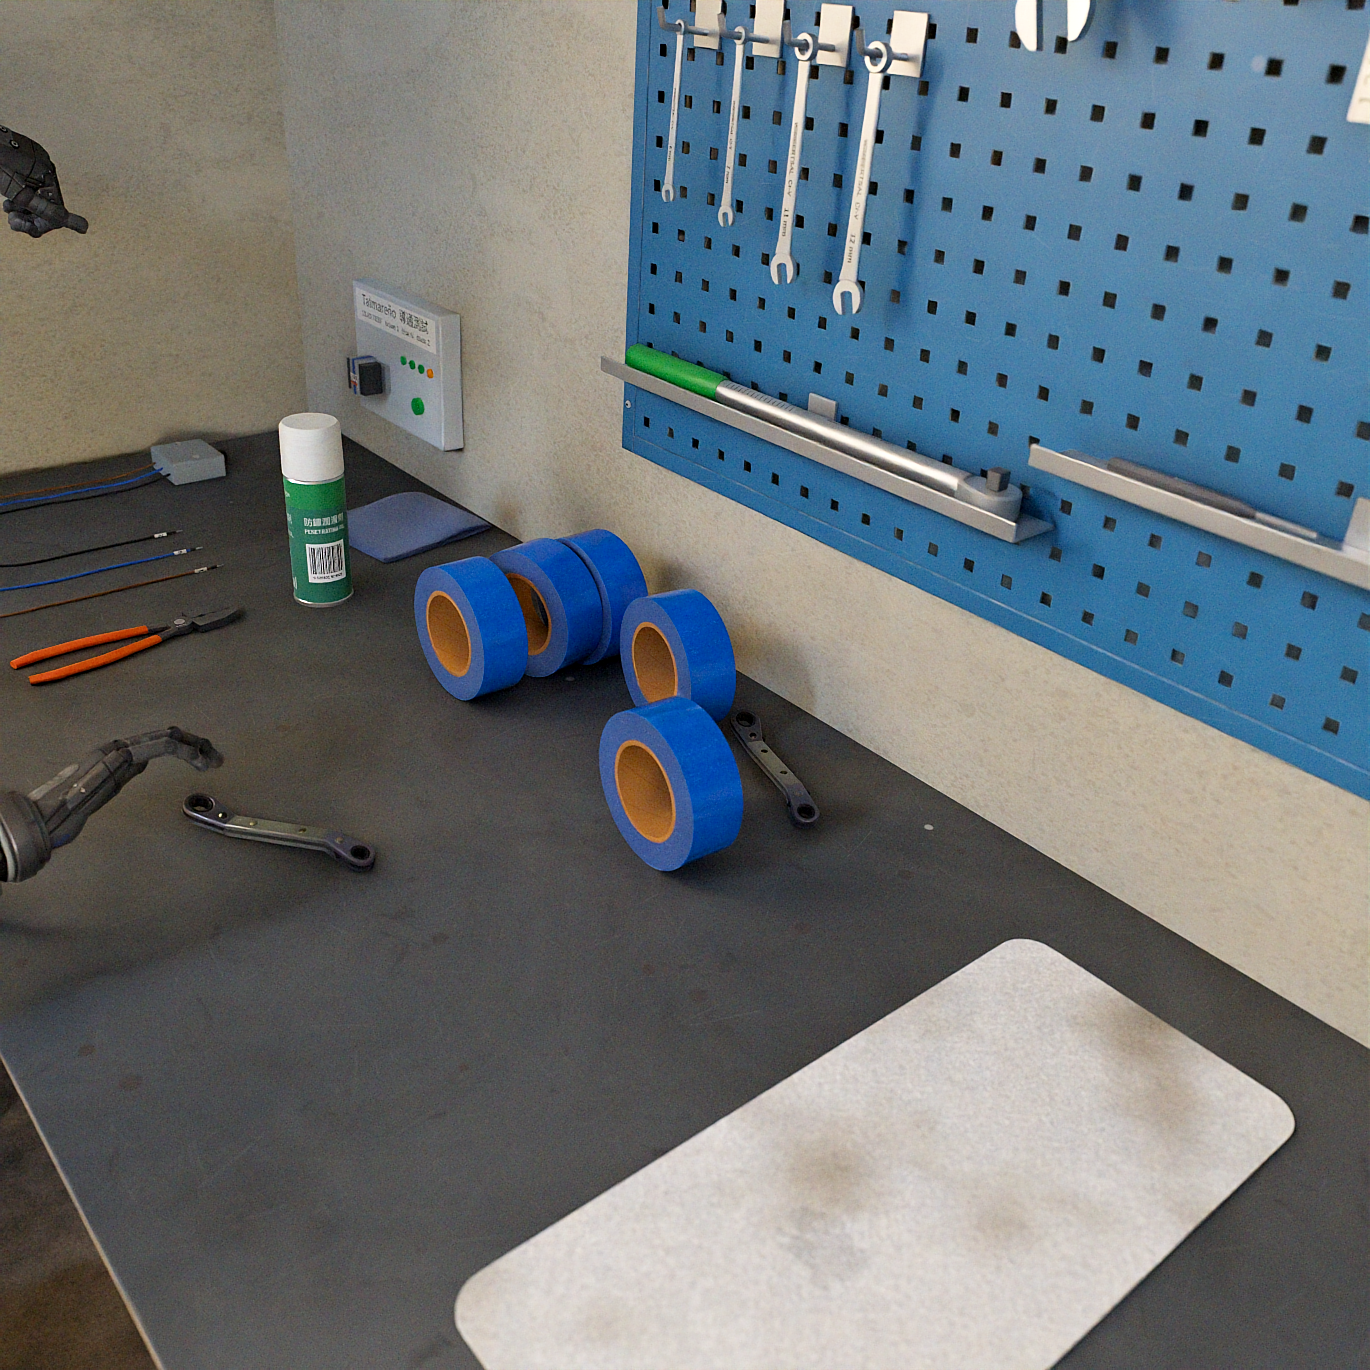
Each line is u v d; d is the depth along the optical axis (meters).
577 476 1.492
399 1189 0.776
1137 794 1.020
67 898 0.987
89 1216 0.748
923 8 0.949
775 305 1.147
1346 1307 0.743
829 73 1.031
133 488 1.695
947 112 0.958
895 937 1.003
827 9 1.011
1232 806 0.959
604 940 0.980
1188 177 0.834
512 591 1.228
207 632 1.368
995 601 1.048
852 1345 0.702
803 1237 0.760
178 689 1.264
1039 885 1.070
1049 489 0.980
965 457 1.033
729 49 1.106
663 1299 0.720
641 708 1.031
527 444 1.554
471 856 1.061
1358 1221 0.795
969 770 1.150
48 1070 0.840
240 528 1.608
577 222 1.363
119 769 0.936
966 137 0.952
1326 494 0.822
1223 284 0.836
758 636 1.322
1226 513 0.819
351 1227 0.751
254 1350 0.683
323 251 1.818
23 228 1.154
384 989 0.922
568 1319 0.706
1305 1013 0.955
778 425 1.135
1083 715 1.039
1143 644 0.955
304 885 1.017
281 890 1.010
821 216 1.078
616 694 1.304
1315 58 0.758
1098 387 0.925
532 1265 0.734
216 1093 0.831
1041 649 1.053
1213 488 0.879
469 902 1.010
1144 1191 0.803
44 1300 1.618
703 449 1.276
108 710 1.223
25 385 1.725
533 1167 0.795
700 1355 0.692
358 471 1.800
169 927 0.965
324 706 1.252
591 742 1.223
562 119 1.335
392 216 1.648
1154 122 0.841
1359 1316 0.738
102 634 1.334
